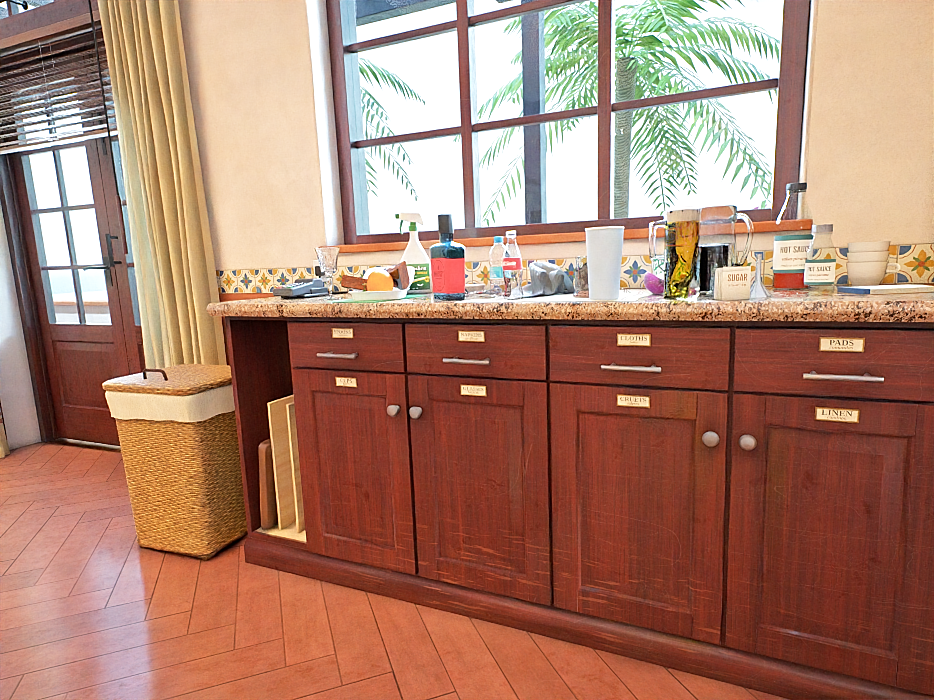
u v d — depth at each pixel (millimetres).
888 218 1518
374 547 1774
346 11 2239
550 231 2005
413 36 2135
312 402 1785
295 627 1664
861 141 1515
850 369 1175
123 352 3258
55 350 3529
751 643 1346
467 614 1678
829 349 1184
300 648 1573
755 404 1258
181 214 2417
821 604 1271
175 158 2388
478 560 1630
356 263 2231
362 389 1695
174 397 1936
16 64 3149
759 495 1285
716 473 1316
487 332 1496
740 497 1303
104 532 2325
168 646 1609
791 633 1308
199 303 2451
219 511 2088
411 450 1675
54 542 2260
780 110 1670
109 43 2436
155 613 1764
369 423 1705
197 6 2346
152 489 2079
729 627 1361
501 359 1492
